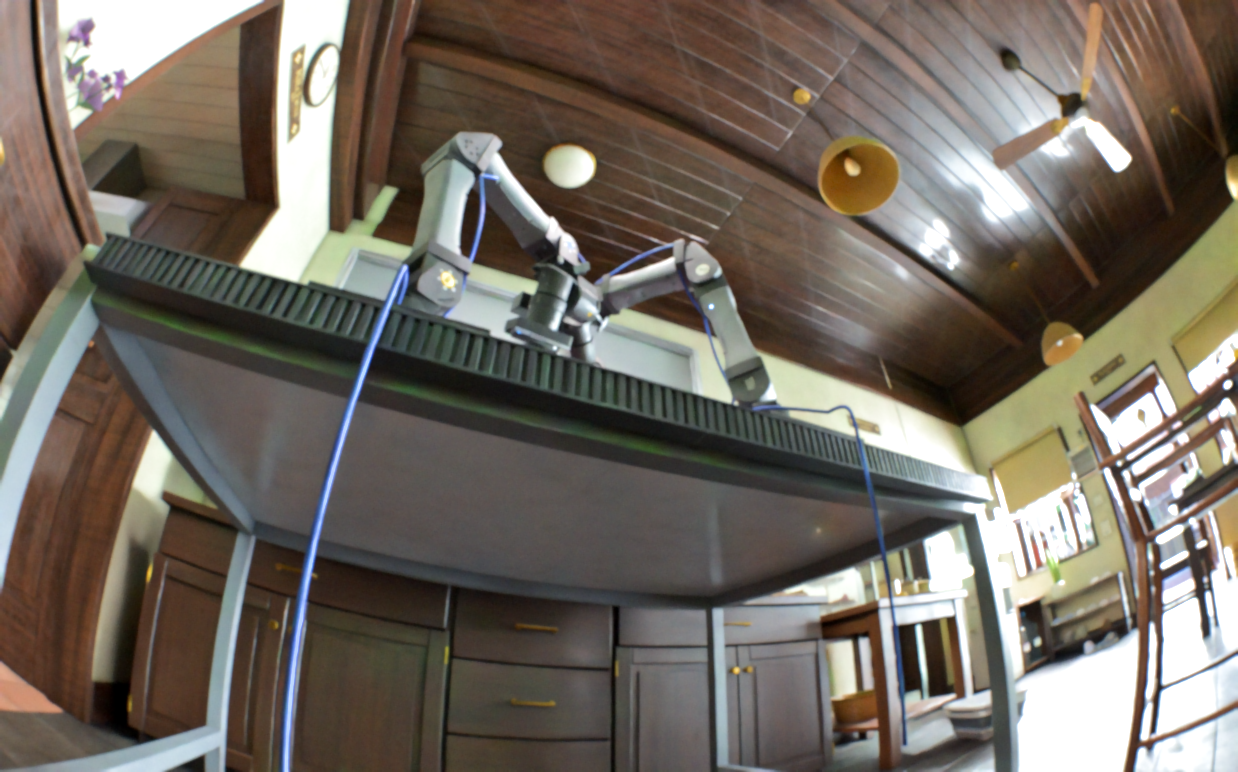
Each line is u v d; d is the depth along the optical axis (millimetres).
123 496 887
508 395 418
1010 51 1772
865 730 1466
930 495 652
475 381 400
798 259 3376
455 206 620
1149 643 384
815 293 3659
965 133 2332
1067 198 2528
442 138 2582
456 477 641
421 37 2008
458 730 1047
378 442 561
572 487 658
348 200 2353
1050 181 2453
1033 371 3684
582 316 866
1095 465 2797
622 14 1998
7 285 190
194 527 990
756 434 502
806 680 1536
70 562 688
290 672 198
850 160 1838
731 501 705
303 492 741
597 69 2265
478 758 1021
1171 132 1652
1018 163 2410
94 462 866
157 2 466
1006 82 1952
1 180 140
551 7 1957
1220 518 1485
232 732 758
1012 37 1691
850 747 1890
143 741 607
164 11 507
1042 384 3580
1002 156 1777
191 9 595
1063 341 2756
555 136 2617
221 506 761
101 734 495
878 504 634
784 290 3648
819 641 1650
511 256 2939
